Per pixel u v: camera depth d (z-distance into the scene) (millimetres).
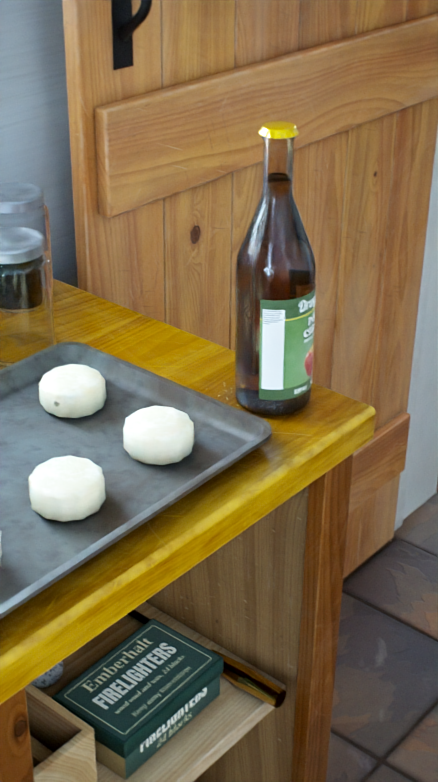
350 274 1849
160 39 1330
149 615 1335
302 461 957
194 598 1290
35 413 1010
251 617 1234
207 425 996
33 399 1032
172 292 1505
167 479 922
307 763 1229
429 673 2009
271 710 1274
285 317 961
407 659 2040
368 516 2209
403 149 1847
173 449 929
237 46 1441
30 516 874
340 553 1119
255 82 1461
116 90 1302
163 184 1389
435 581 2234
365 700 1950
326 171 1694
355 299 1888
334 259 1795
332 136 1675
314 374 1866
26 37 1347
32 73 1372
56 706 1090
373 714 1922
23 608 783
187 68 1382
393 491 2261
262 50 1483
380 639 2085
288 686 1237
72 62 1249
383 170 1820
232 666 1232
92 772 1087
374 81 1677
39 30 1359
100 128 1287
